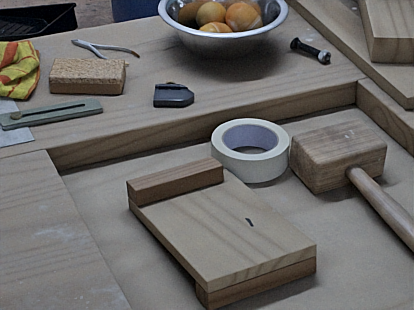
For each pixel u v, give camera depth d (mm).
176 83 1451
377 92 1433
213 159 1279
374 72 1453
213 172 1260
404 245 1198
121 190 1292
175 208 1216
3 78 1402
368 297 1117
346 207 1264
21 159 1273
